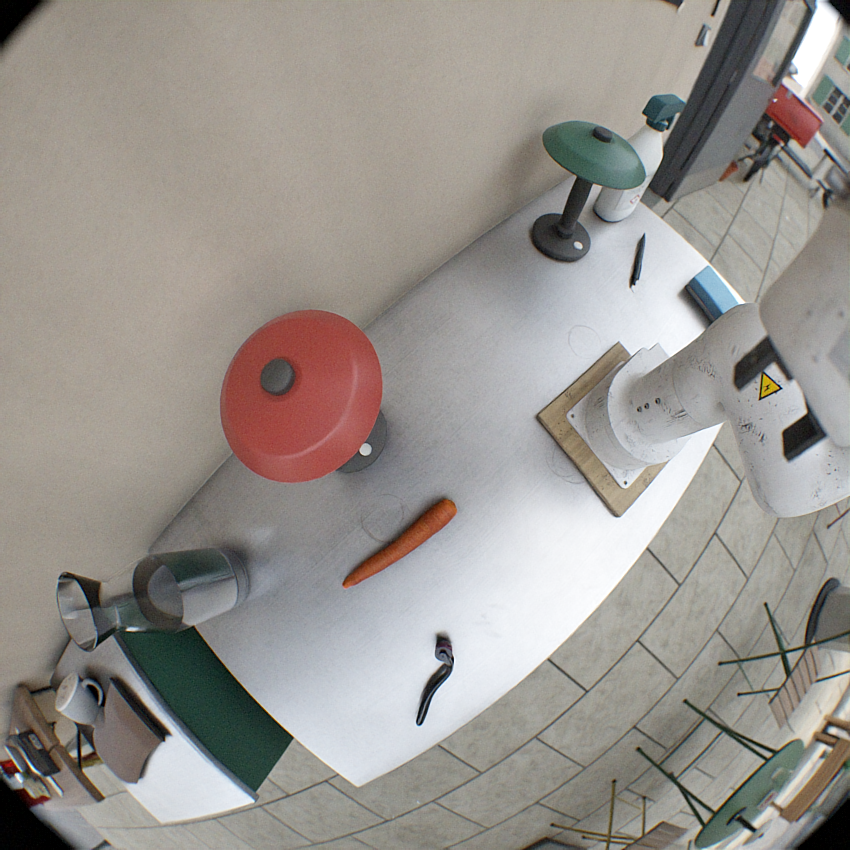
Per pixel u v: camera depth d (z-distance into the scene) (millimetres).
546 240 509
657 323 486
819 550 1124
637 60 335
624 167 317
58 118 52
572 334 482
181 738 258
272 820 830
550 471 435
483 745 1027
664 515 414
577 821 826
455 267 512
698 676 1038
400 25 152
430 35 173
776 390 163
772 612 1073
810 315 62
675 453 350
